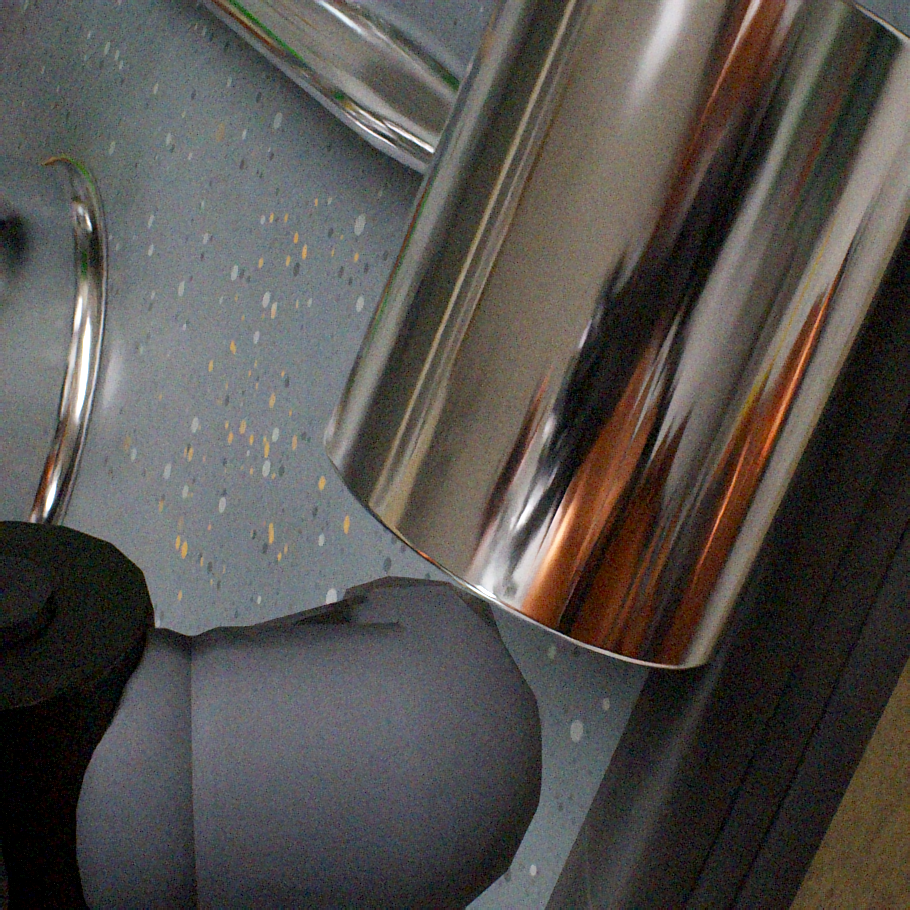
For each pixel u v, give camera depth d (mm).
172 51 381
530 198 160
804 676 208
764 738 210
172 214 361
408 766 51
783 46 151
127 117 396
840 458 195
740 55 152
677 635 171
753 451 166
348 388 181
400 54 231
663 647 171
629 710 210
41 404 374
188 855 51
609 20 156
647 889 207
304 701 51
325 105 256
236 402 317
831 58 152
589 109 157
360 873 51
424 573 253
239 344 321
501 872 55
